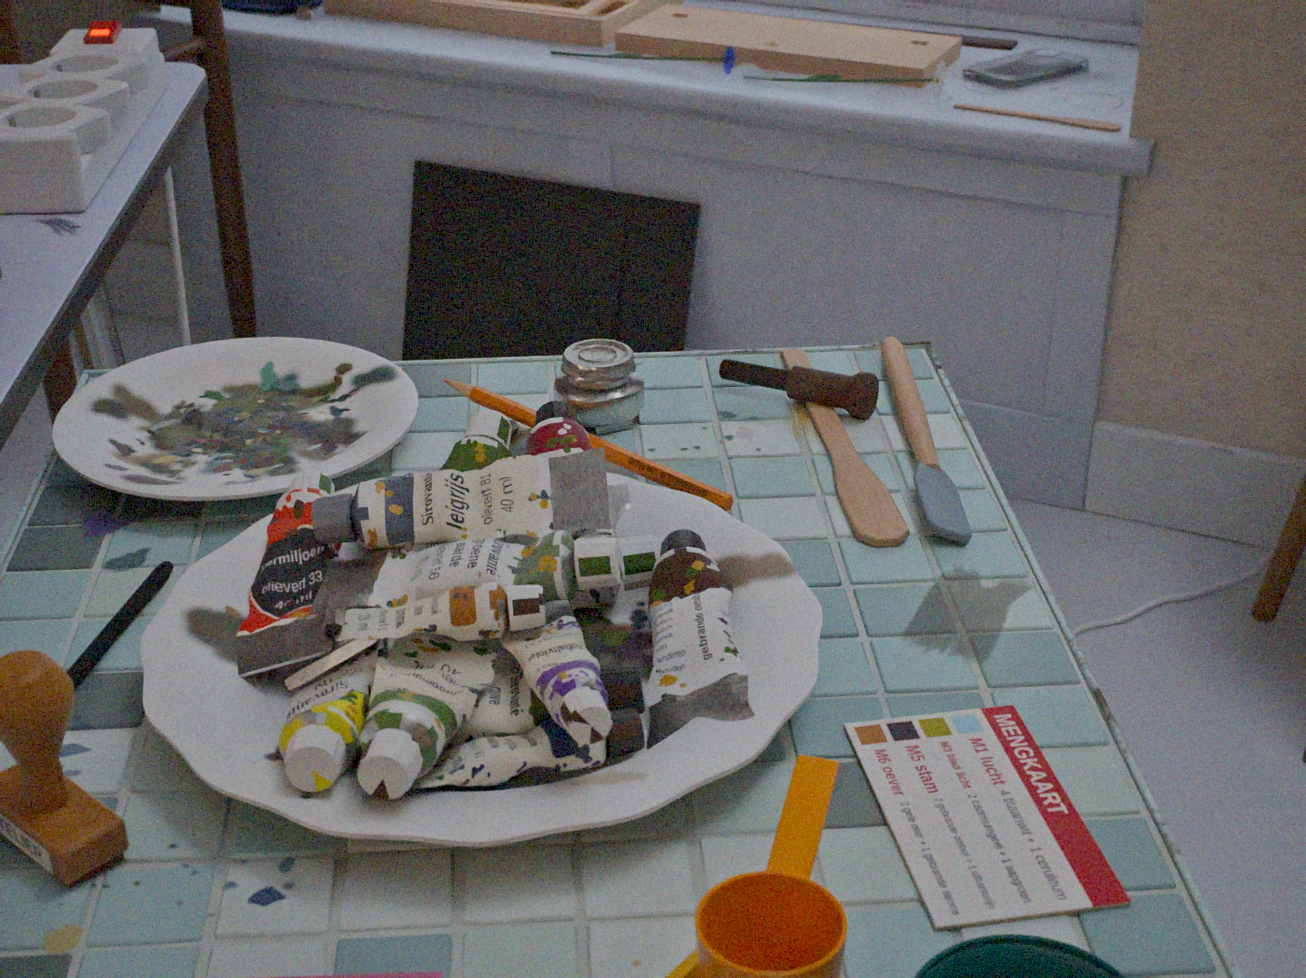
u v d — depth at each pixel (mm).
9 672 557
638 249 2285
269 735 614
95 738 643
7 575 739
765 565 699
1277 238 1981
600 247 2301
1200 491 2130
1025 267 2106
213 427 839
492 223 2357
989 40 2325
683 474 794
